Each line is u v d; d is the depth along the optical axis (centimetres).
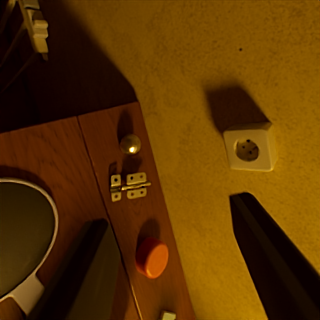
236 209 6.7
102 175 37.9
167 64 40.1
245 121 32.9
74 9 55.6
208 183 41.6
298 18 24.9
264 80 29.4
